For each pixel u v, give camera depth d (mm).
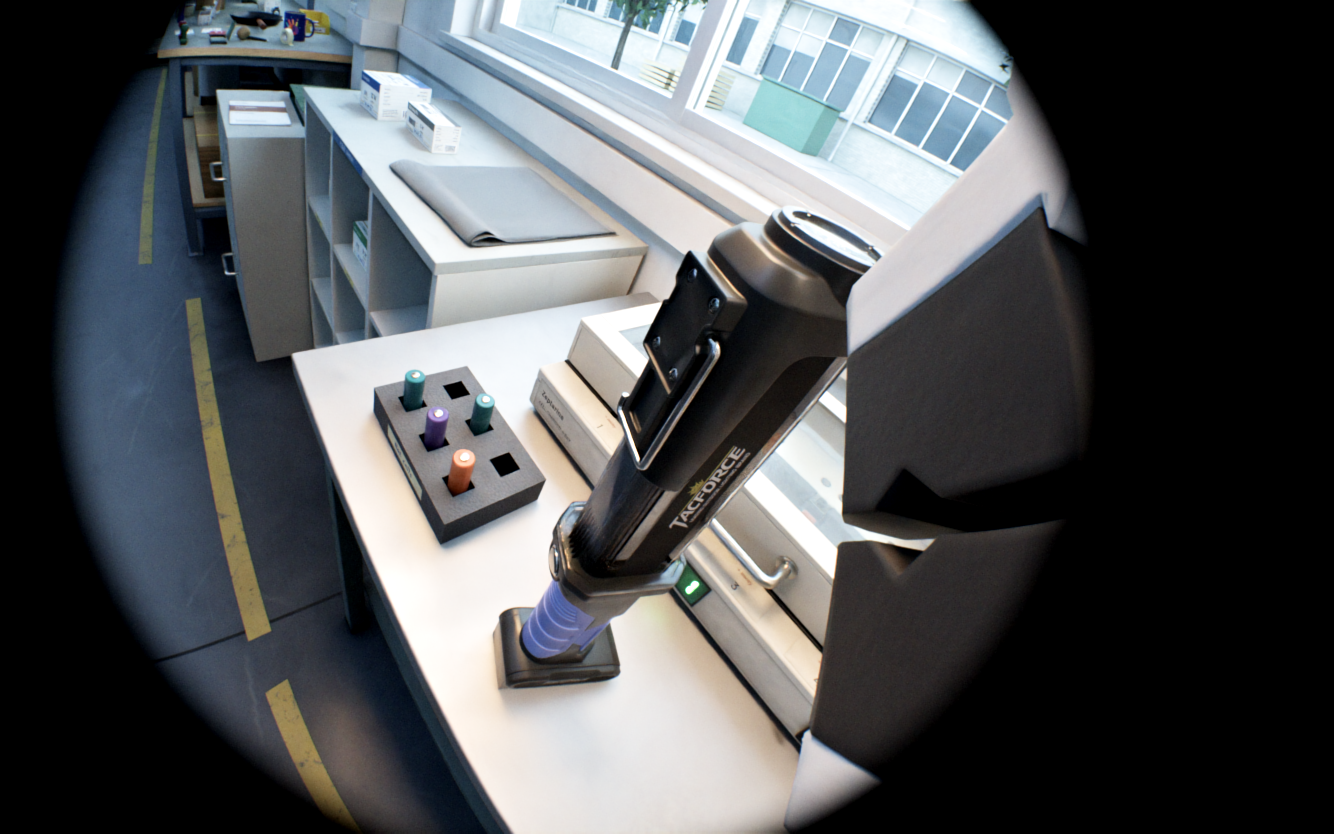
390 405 427
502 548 389
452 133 853
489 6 1186
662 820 263
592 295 811
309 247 1236
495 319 634
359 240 955
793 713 314
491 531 398
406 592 338
